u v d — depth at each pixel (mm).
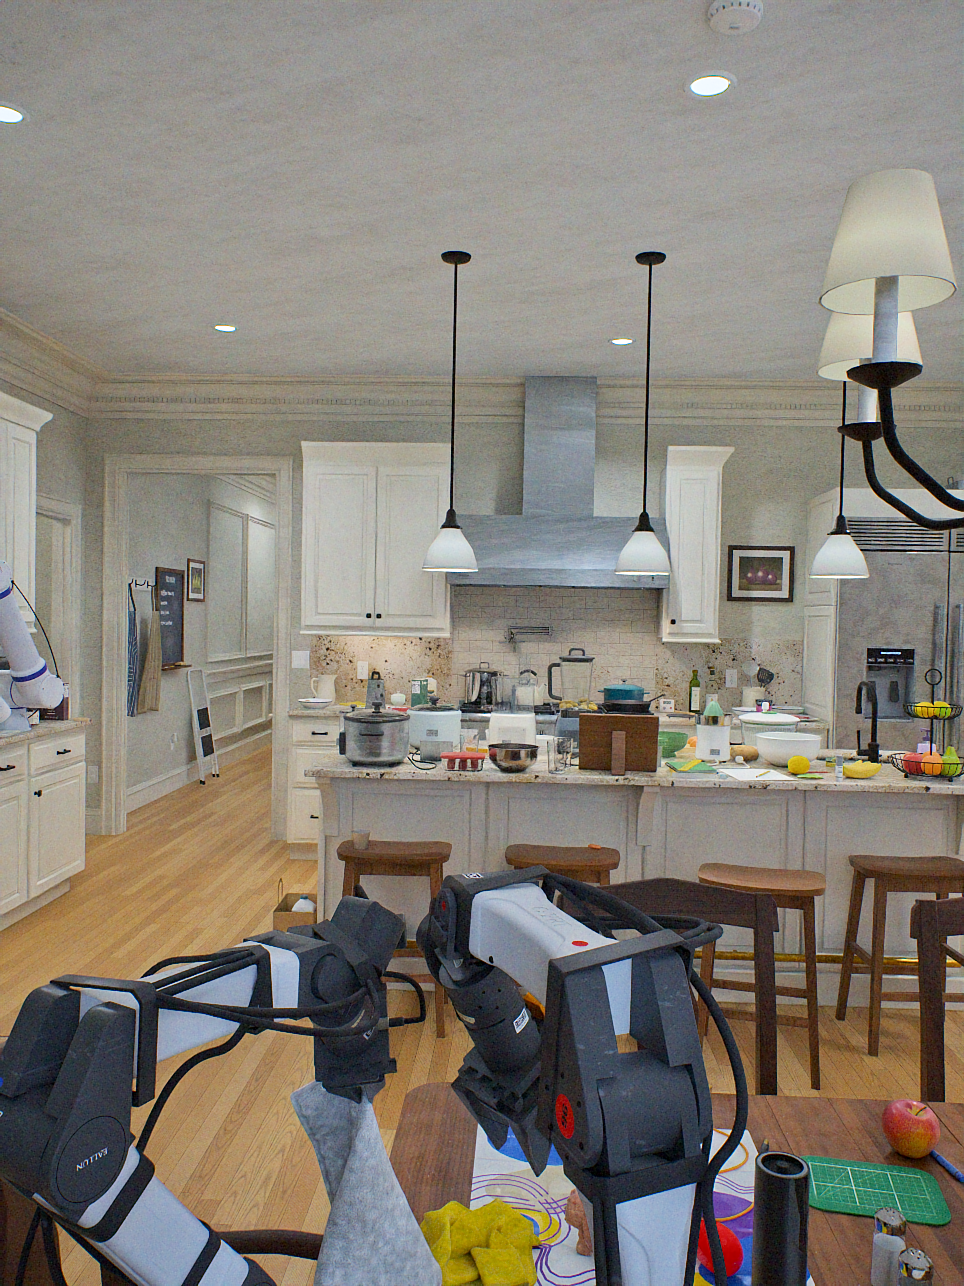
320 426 6744
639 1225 626
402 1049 3556
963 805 3945
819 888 3350
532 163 3401
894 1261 1118
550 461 6373
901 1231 1119
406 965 4112
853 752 4679
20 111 3095
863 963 3972
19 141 3315
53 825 5078
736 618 6653
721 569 6649
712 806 4053
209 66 2837
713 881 3433
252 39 2700
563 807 4081
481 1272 1123
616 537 6240
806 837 4041
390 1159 1384
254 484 10864
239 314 5185
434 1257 1132
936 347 5537
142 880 5722
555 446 6369
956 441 6557
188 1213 785
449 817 4103
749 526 6633
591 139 3223
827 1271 1163
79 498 6737
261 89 2956
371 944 967
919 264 933
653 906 1970
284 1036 3646
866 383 994
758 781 3770
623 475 6661
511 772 3860
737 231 3955
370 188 3625
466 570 4412
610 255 4242
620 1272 578
